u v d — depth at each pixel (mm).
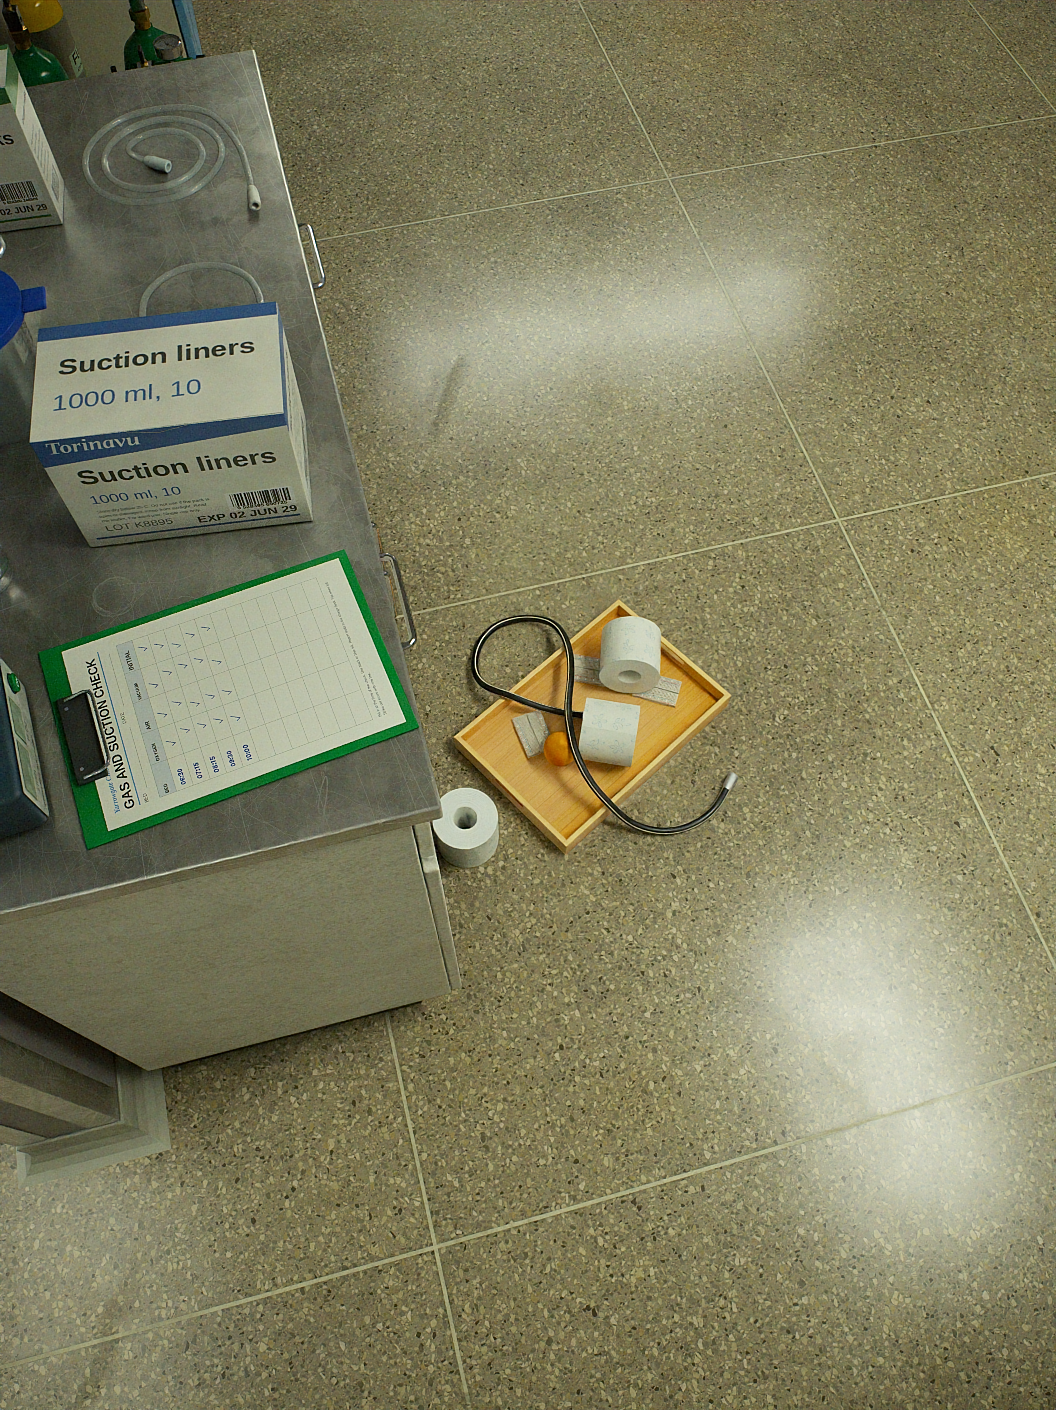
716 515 2281
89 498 1100
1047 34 3074
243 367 1061
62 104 1523
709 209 2718
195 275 1363
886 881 1916
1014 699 2083
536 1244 1651
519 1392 1561
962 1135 1722
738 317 2545
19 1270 1631
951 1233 1657
